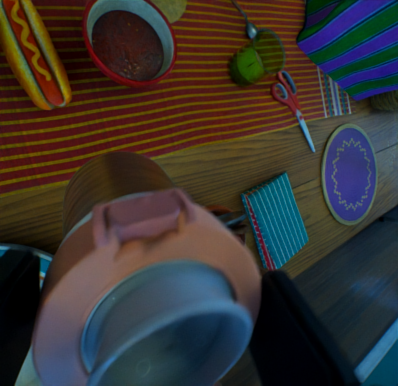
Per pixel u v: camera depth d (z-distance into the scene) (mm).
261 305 82
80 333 58
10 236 301
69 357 58
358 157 683
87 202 102
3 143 294
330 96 617
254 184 498
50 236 323
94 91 345
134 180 112
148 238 61
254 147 496
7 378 53
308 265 589
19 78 276
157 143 392
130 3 320
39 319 53
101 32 313
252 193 462
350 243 2006
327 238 624
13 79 297
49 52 280
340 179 639
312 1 552
